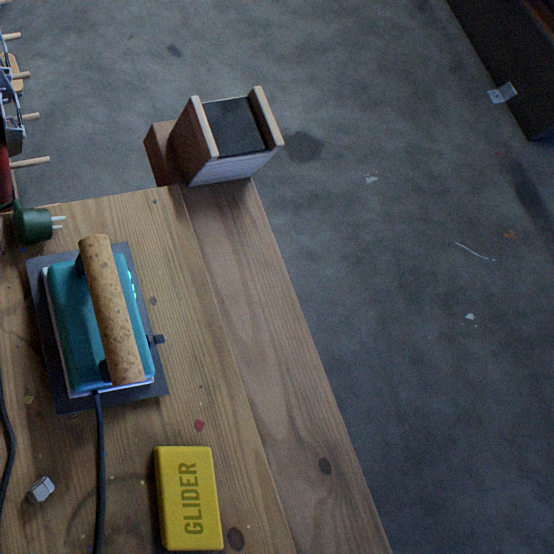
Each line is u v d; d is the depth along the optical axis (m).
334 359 1.438
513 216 1.579
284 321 0.593
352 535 0.521
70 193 1.603
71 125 1.683
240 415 0.538
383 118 1.692
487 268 1.525
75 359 0.504
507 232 1.562
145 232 0.605
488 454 1.358
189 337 0.565
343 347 1.449
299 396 0.566
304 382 0.570
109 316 0.456
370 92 1.725
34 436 0.531
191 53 1.777
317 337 1.458
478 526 1.302
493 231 1.563
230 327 0.590
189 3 1.848
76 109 1.703
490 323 1.471
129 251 0.582
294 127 1.681
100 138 1.667
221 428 0.534
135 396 0.531
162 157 0.663
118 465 0.522
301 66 1.759
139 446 0.528
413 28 1.812
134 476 0.518
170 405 0.541
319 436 0.552
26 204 1.591
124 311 0.460
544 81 1.589
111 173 1.626
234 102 0.606
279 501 0.512
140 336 0.512
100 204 0.616
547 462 1.351
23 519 0.506
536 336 1.459
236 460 0.524
